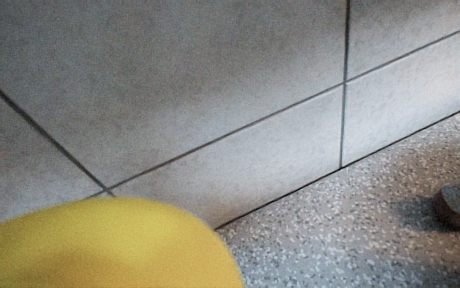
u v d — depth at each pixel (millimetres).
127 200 53
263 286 172
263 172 208
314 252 179
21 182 141
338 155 230
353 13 144
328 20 142
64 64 112
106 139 142
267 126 177
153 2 108
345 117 200
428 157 208
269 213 214
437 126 229
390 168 211
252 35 133
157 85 132
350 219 189
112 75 122
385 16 153
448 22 173
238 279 51
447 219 162
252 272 182
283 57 147
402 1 150
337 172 225
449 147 209
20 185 142
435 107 235
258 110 166
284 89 162
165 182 178
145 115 141
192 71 134
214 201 211
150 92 134
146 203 53
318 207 205
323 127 198
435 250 158
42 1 96
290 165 215
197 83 139
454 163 197
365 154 245
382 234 174
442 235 163
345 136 215
